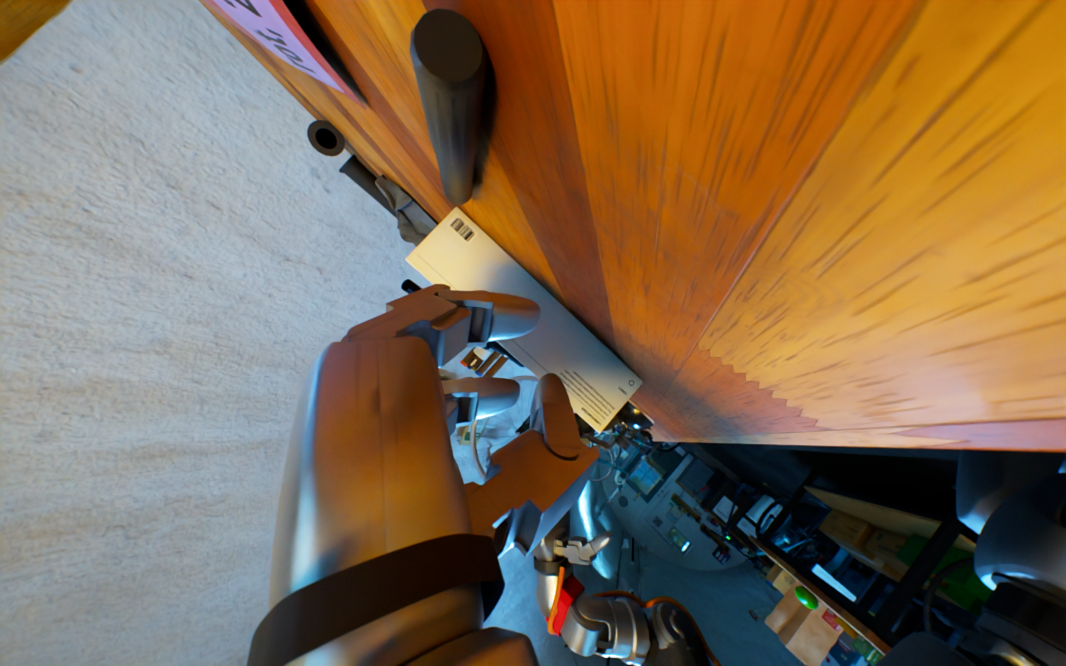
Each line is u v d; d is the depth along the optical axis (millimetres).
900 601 1296
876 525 1964
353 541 55
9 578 535
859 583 4034
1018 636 206
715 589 7119
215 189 627
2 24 437
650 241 76
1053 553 198
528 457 102
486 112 83
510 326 151
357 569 50
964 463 336
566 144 69
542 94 62
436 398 82
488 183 129
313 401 70
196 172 599
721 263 63
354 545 55
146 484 671
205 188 616
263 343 808
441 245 214
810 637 1818
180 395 691
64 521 584
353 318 996
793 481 3342
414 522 60
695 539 8458
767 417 113
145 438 656
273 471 906
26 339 505
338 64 149
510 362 2121
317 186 759
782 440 120
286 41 130
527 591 2828
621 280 109
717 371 112
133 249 569
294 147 692
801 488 2482
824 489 2228
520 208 125
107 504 630
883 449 1597
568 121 62
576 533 5014
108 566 642
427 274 214
